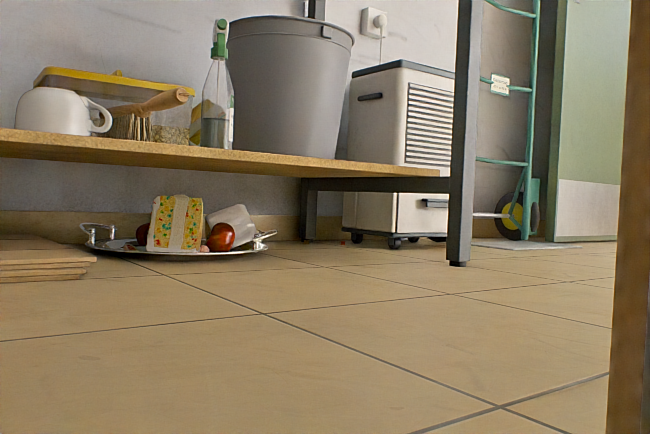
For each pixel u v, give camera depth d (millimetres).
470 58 1184
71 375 405
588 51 2179
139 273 916
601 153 2290
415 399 386
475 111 1203
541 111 2501
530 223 2110
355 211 1670
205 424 330
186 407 354
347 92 1834
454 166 1210
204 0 1521
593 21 2191
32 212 1289
